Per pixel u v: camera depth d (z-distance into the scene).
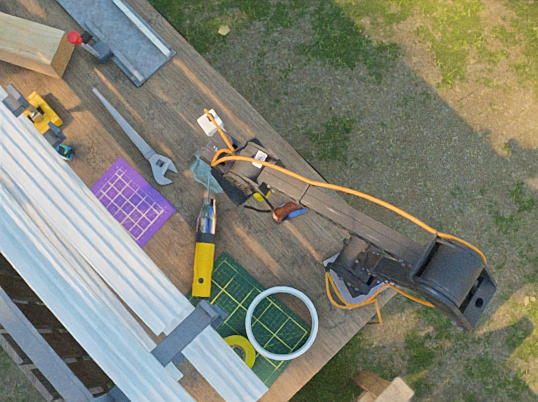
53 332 2.033
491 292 1.005
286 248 1.511
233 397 1.157
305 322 1.480
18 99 1.030
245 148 1.162
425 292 0.937
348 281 1.373
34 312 1.950
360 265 1.286
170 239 1.515
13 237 1.010
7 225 1.008
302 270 1.503
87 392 0.902
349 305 1.299
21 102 1.044
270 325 1.479
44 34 1.508
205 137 1.556
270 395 1.454
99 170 1.543
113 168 1.541
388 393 1.624
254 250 1.511
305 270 1.503
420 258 0.955
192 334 0.987
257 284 1.494
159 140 1.555
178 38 1.600
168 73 1.584
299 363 1.467
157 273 0.997
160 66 1.580
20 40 1.505
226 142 1.198
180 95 1.574
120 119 1.531
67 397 0.883
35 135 1.245
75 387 0.885
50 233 1.207
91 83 1.580
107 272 1.001
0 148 1.029
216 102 1.571
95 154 1.549
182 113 1.567
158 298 0.994
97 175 1.541
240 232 1.518
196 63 1.588
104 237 1.010
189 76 1.583
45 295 0.995
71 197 1.021
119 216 1.521
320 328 1.480
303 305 1.489
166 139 1.555
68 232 1.011
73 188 1.023
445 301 0.919
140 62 1.581
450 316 0.984
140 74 1.563
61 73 1.572
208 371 1.170
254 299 1.409
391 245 0.995
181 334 0.987
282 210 1.516
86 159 1.547
